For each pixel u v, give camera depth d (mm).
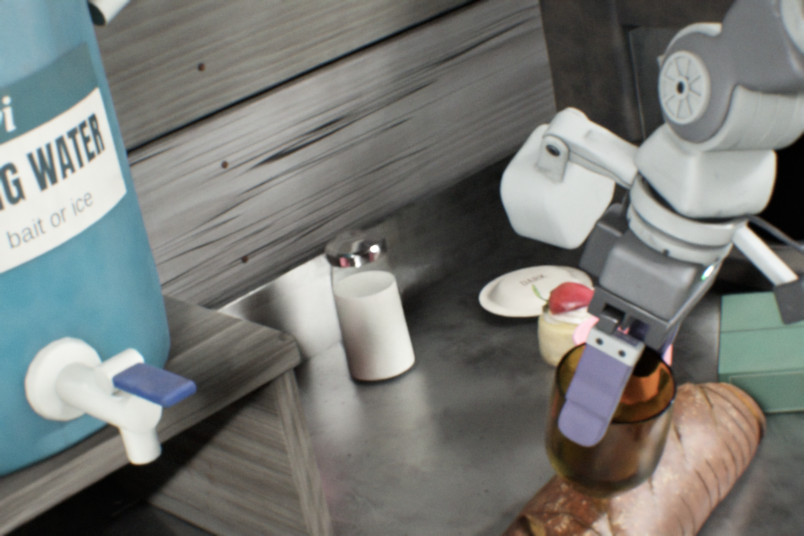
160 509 1233
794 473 1106
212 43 1321
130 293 944
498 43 1568
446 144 1540
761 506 1076
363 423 1304
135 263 954
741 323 1253
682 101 821
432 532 1130
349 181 1458
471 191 1556
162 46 1286
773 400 1184
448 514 1148
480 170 1560
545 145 899
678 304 859
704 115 809
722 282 1422
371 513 1170
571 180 928
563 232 933
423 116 1511
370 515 1167
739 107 796
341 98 1434
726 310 1280
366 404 1335
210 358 1007
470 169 1570
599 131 891
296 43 1385
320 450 1275
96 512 1247
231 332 1039
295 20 1380
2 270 857
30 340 879
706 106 806
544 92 1629
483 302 1456
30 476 901
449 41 1519
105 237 919
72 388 870
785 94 808
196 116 1322
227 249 1371
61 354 886
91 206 902
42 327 883
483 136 1575
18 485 893
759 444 1152
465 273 1553
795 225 1377
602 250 905
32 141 857
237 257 1380
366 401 1340
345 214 1462
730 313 1274
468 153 1564
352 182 1461
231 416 1080
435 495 1177
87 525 1230
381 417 1308
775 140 828
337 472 1237
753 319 1256
